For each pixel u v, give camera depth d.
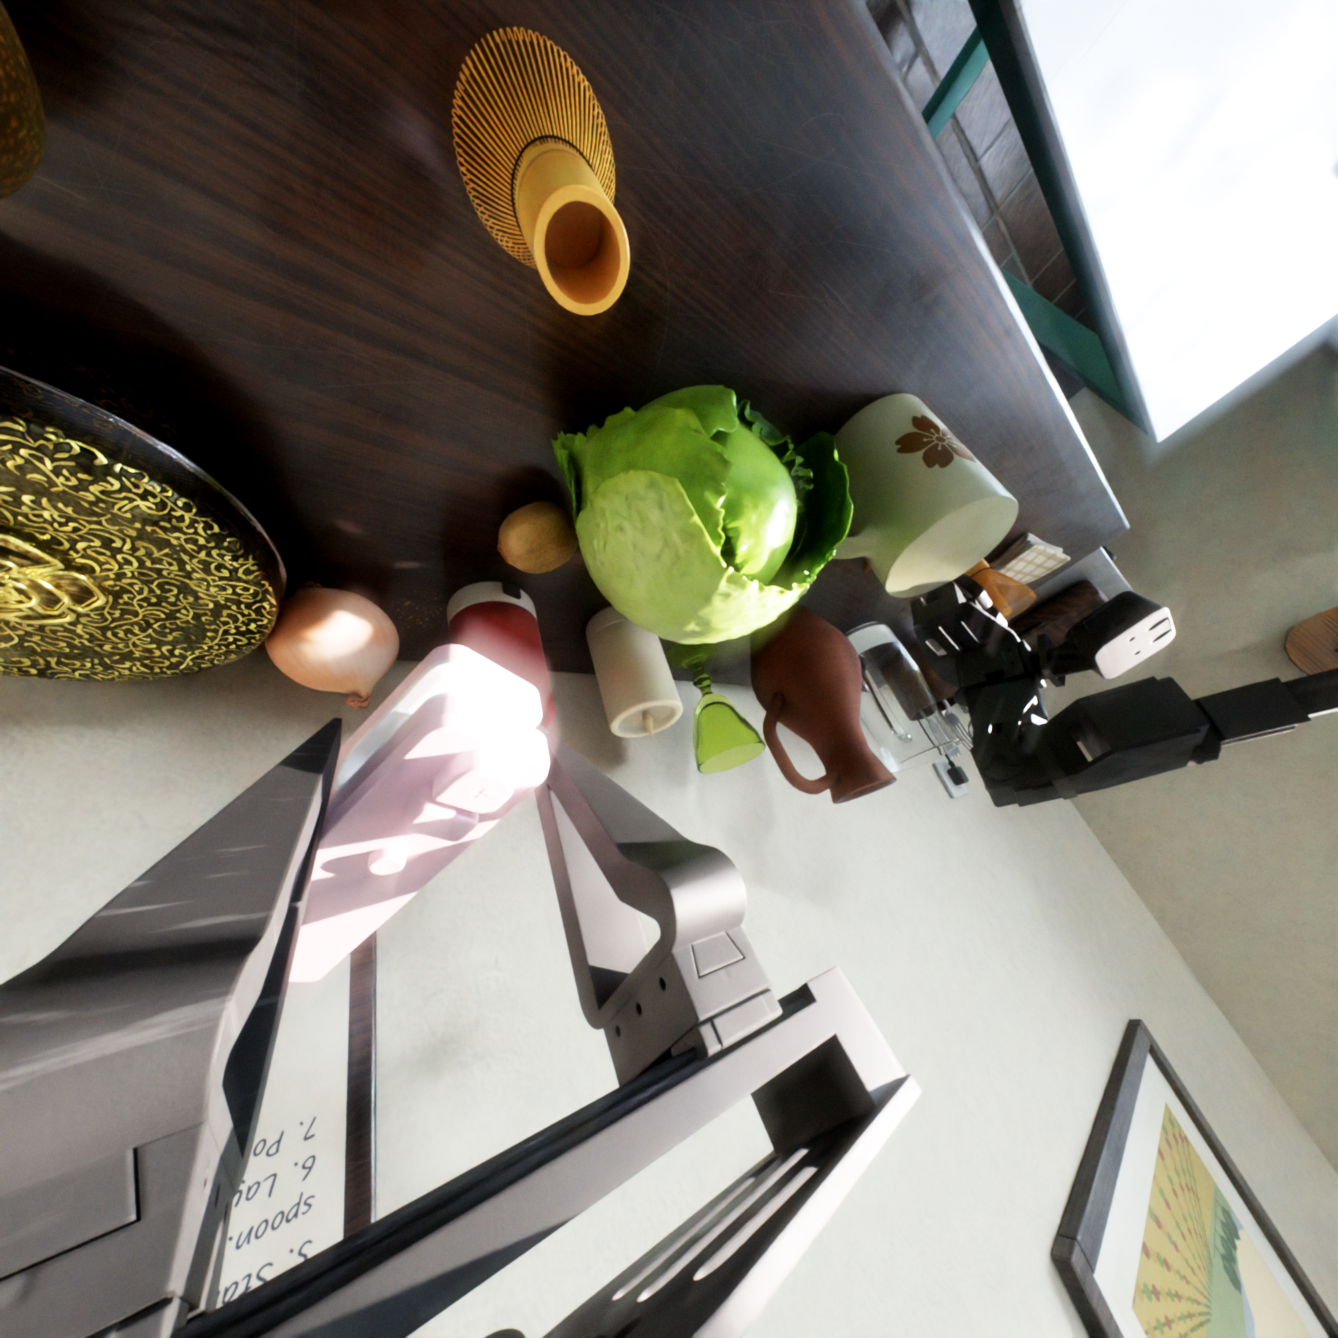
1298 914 1.094
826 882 0.607
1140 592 1.331
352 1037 0.277
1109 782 0.293
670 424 0.202
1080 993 0.827
